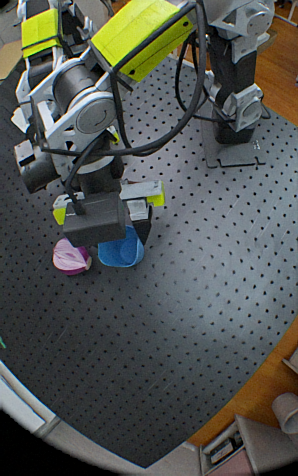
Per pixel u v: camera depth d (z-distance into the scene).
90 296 0.440
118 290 0.445
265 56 1.797
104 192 0.296
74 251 0.412
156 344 0.419
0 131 0.545
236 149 0.511
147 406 0.379
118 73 0.190
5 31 1.274
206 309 0.438
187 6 0.142
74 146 0.227
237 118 0.416
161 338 0.422
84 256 0.414
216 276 0.454
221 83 0.359
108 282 0.449
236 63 0.275
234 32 0.204
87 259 0.416
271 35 1.788
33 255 0.458
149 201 0.338
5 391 0.403
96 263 0.458
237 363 0.408
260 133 0.534
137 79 0.207
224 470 0.636
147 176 0.504
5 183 0.501
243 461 0.630
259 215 0.485
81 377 0.391
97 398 0.378
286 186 0.501
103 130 0.232
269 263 0.463
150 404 0.380
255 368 0.404
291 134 0.535
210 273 0.456
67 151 0.218
